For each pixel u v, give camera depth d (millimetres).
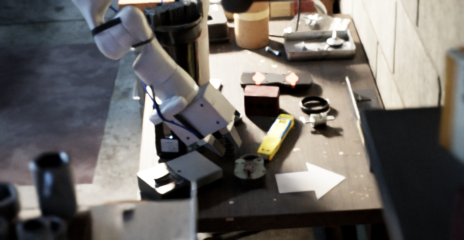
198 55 1989
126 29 1747
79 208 883
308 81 2234
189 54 1959
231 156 1993
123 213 873
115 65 4245
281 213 1807
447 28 1523
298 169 1941
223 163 1973
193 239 799
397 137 783
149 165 1978
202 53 2161
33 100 3985
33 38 4559
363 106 2154
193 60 1974
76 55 4357
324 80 2282
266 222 1813
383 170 740
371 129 796
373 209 1807
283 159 1977
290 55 2370
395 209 693
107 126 3768
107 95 3995
